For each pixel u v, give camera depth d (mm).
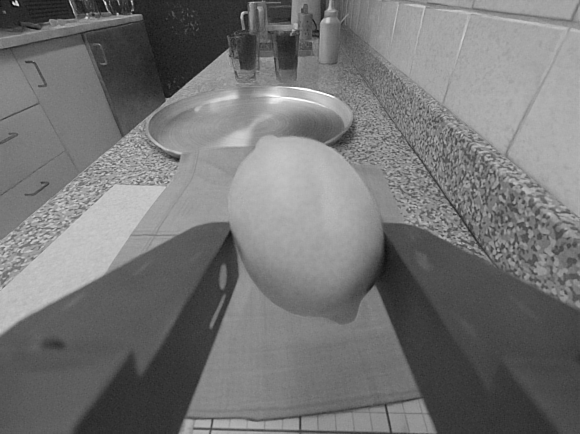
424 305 69
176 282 74
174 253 89
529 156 243
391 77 539
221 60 1017
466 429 51
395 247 91
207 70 894
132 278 76
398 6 566
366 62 742
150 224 300
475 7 318
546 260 200
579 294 176
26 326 60
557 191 216
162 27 3279
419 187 355
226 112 582
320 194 85
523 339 55
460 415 53
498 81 281
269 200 86
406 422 162
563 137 211
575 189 202
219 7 3149
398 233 102
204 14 3192
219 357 190
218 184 360
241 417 164
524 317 61
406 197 339
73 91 1680
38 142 1455
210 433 159
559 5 215
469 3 329
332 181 88
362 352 191
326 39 890
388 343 195
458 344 54
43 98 1483
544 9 228
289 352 192
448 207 322
